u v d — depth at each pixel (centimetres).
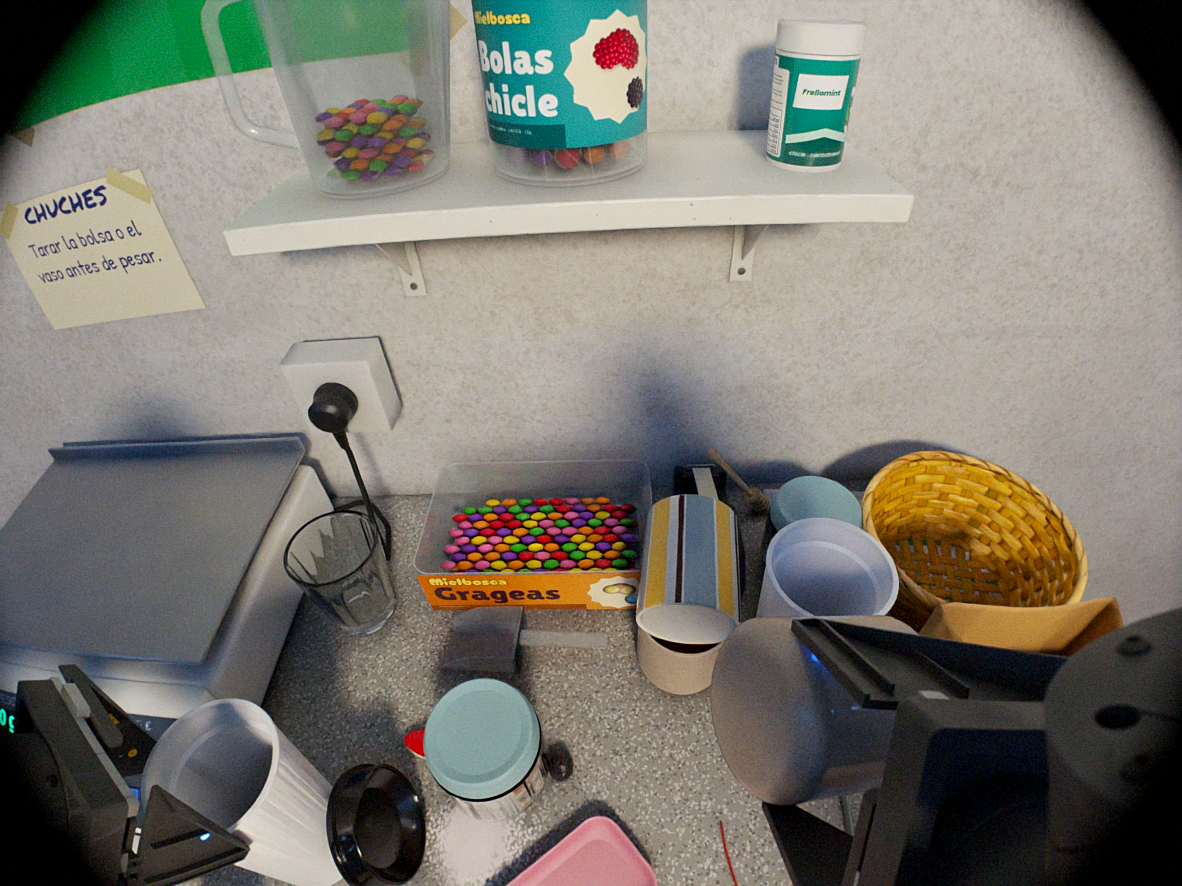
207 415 62.9
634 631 56.0
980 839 13.0
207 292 52.6
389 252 45.9
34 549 51.6
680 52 39.9
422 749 47.2
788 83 32.3
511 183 35.6
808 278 52.1
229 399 61.4
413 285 52.0
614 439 65.4
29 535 53.1
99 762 22.5
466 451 66.7
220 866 27.8
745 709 24.5
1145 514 75.5
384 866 38.2
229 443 60.3
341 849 35.5
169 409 62.3
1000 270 50.9
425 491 71.3
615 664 53.6
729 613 41.6
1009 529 56.3
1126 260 49.4
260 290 52.6
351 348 51.9
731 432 64.7
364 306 54.0
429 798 45.3
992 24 37.2
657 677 49.6
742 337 56.4
